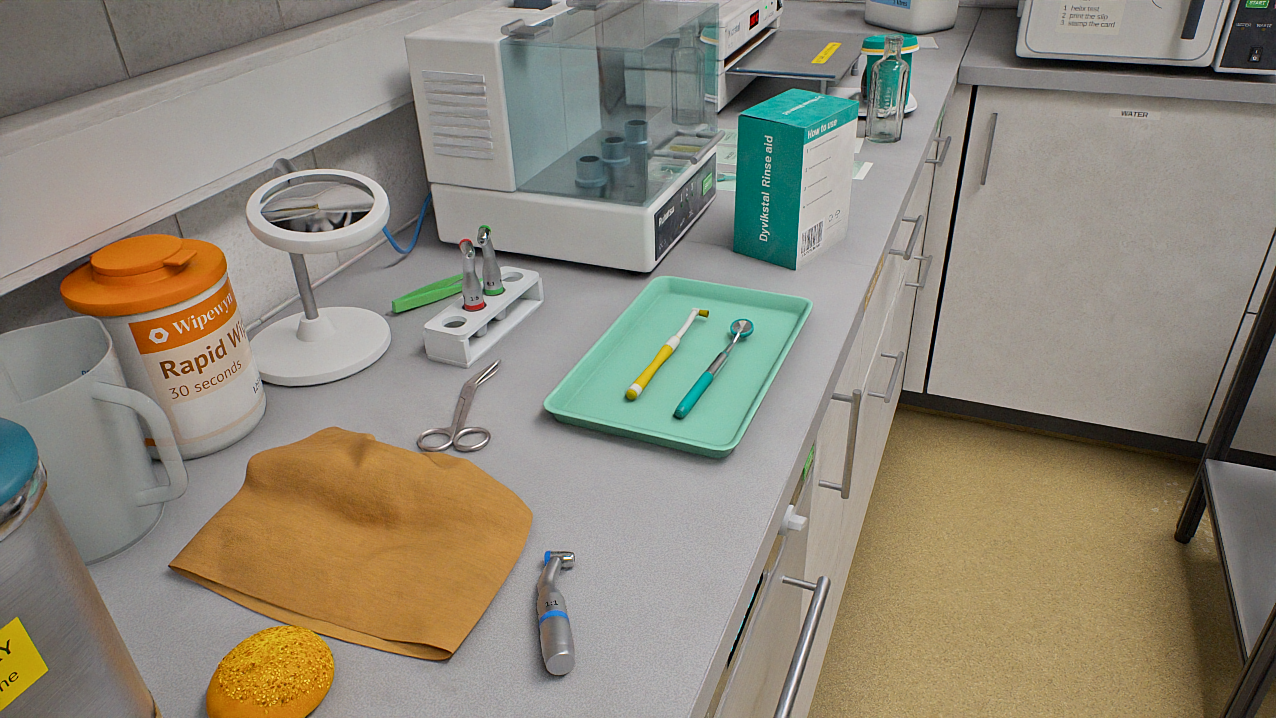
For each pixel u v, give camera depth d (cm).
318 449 70.0
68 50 73.2
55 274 75.6
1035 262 196.8
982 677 163.5
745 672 80.0
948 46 194.3
